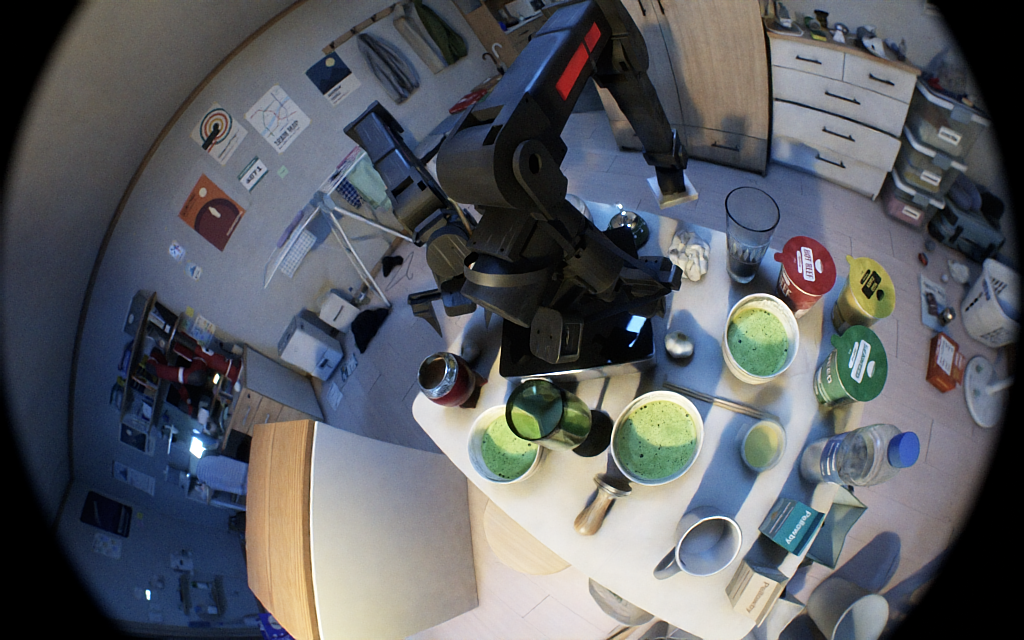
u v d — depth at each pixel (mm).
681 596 194
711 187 1298
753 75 724
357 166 1621
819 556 226
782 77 674
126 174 583
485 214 233
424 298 501
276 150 1529
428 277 2055
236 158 1316
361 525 618
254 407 1386
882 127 356
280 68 1263
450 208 431
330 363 2001
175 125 831
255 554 476
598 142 1954
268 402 1464
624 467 311
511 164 170
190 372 1068
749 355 306
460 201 214
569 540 326
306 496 537
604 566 278
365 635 353
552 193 194
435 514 898
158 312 1018
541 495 388
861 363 155
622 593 238
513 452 410
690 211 1304
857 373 154
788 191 1013
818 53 423
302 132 1622
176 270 1161
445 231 386
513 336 483
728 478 266
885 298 150
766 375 278
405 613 510
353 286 2358
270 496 588
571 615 617
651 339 369
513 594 758
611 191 1641
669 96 1168
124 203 671
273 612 311
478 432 437
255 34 963
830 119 589
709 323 397
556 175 193
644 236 521
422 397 602
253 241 1620
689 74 972
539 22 2244
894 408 318
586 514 314
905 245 441
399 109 2096
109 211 543
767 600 93
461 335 640
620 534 300
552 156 195
